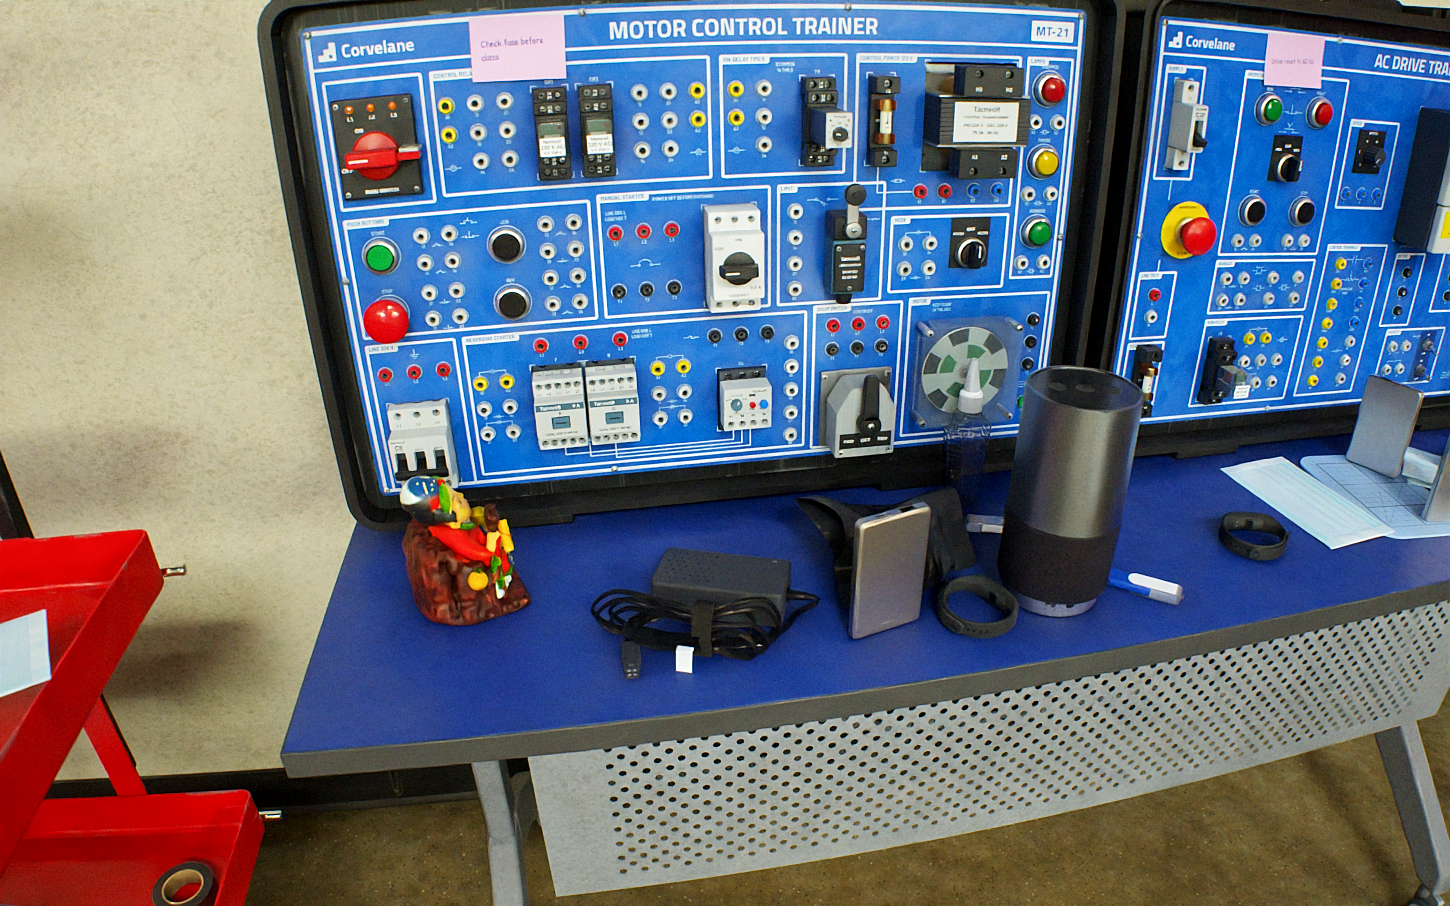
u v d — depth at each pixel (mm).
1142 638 705
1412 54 811
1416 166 862
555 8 688
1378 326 962
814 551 836
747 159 770
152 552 697
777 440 901
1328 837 1341
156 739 1369
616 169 756
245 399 1142
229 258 1057
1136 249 867
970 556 805
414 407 812
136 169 986
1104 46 761
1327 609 726
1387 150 858
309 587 1286
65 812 820
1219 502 893
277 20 642
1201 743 991
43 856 803
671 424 874
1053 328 893
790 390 878
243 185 1021
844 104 760
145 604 675
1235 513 834
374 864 1381
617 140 745
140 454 1149
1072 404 657
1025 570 726
